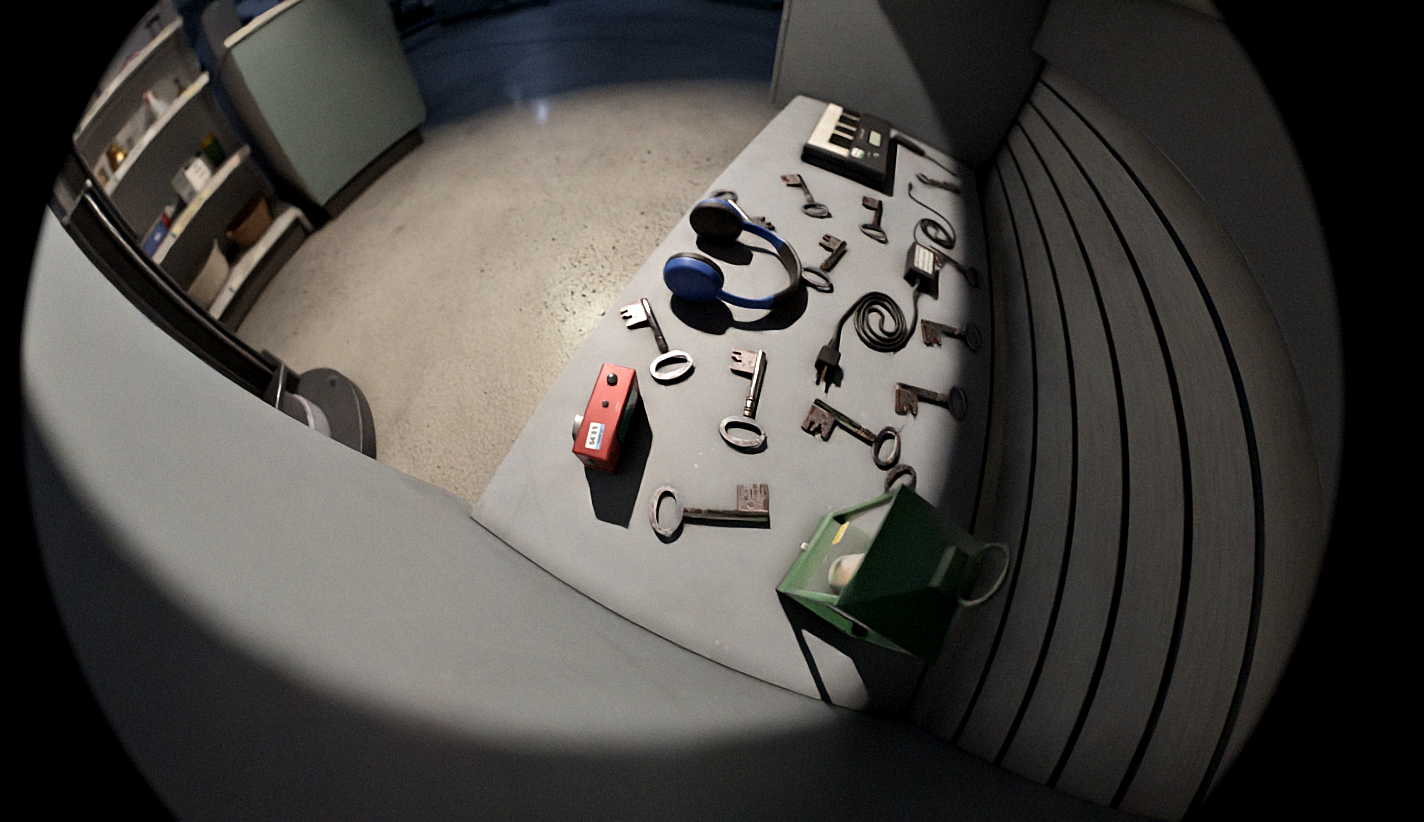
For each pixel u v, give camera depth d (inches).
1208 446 3.63
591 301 28.34
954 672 11.79
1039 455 13.58
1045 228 17.21
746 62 54.52
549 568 14.65
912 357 19.24
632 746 4.45
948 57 21.34
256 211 24.81
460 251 31.12
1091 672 5.04
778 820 3.17
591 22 76.01
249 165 25.31
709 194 24.45
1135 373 8.09
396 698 2.60
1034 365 16.54
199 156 12.99
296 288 30.65
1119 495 7.53
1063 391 13.06
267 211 27.21
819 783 4.67
